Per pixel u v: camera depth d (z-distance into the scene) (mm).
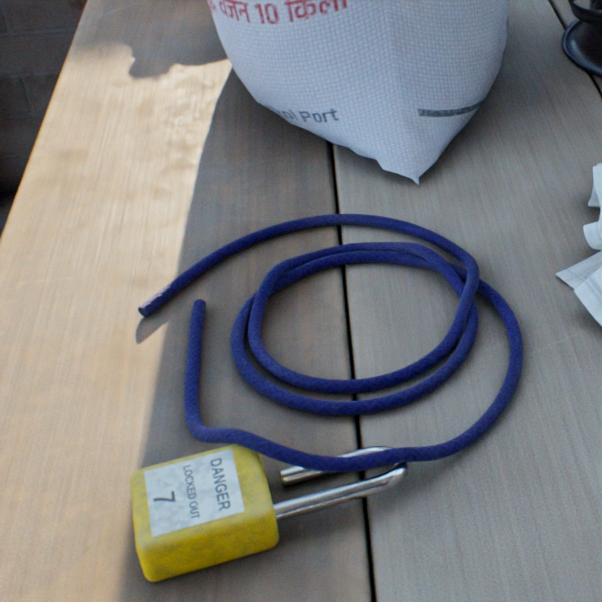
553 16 746
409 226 522
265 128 614
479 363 448
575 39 706
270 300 483
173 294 483
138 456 404
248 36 577
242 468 374
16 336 462
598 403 428
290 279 489
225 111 631
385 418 421
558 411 424
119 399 430
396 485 392
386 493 389
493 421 415
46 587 356
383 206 546
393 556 366
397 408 426
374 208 545
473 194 556
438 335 463
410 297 484
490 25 606
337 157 587
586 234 505
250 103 639
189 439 411
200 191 558
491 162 583
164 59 689
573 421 420
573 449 407
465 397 431
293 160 584
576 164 581
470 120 622
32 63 1988
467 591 354
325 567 362
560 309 477
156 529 352
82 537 373
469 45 592
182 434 414
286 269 489
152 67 679
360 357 451
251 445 377
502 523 378
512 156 588
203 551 356
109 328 466
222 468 374
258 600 351
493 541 371
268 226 531
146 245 518
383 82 568
